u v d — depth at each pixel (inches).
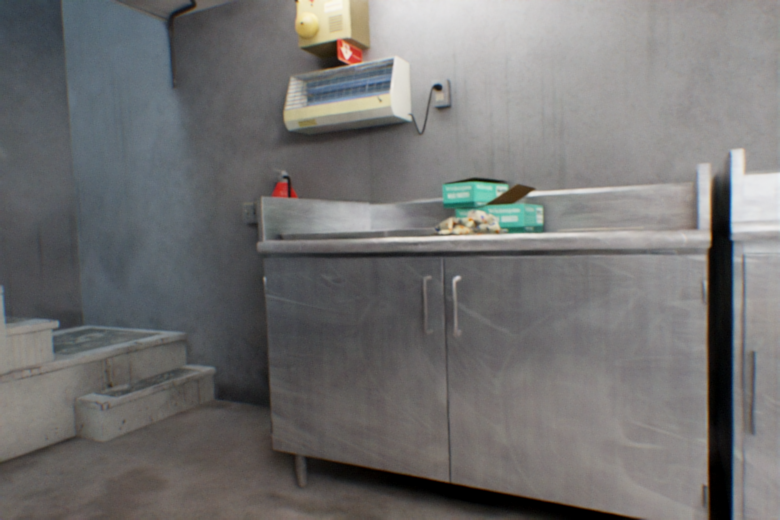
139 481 84.41
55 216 138.73
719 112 77.83
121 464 90.99
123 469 89.00
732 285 52.73
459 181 83.29
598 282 57.77
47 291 136.88
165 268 129.80
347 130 105.19
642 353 56.31
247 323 119.56
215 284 123.01
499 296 62.66
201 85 121.03
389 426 70.25
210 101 120.16
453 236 64.36
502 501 74.36
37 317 134.73
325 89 103.98
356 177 104.98
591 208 85.28
